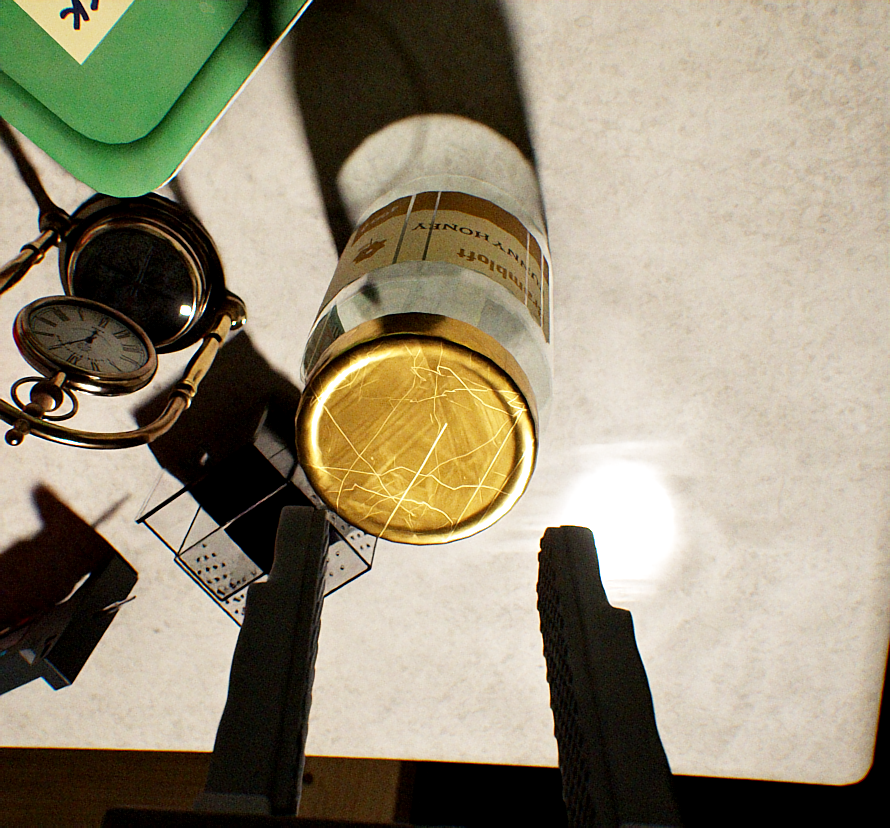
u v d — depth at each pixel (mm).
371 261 367
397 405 332
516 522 500
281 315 468
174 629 550
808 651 512
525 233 409
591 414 472
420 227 380
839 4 392
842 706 523
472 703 549
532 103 417
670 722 540
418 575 519
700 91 409
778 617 506
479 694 546
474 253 366
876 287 434
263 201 446
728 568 498
